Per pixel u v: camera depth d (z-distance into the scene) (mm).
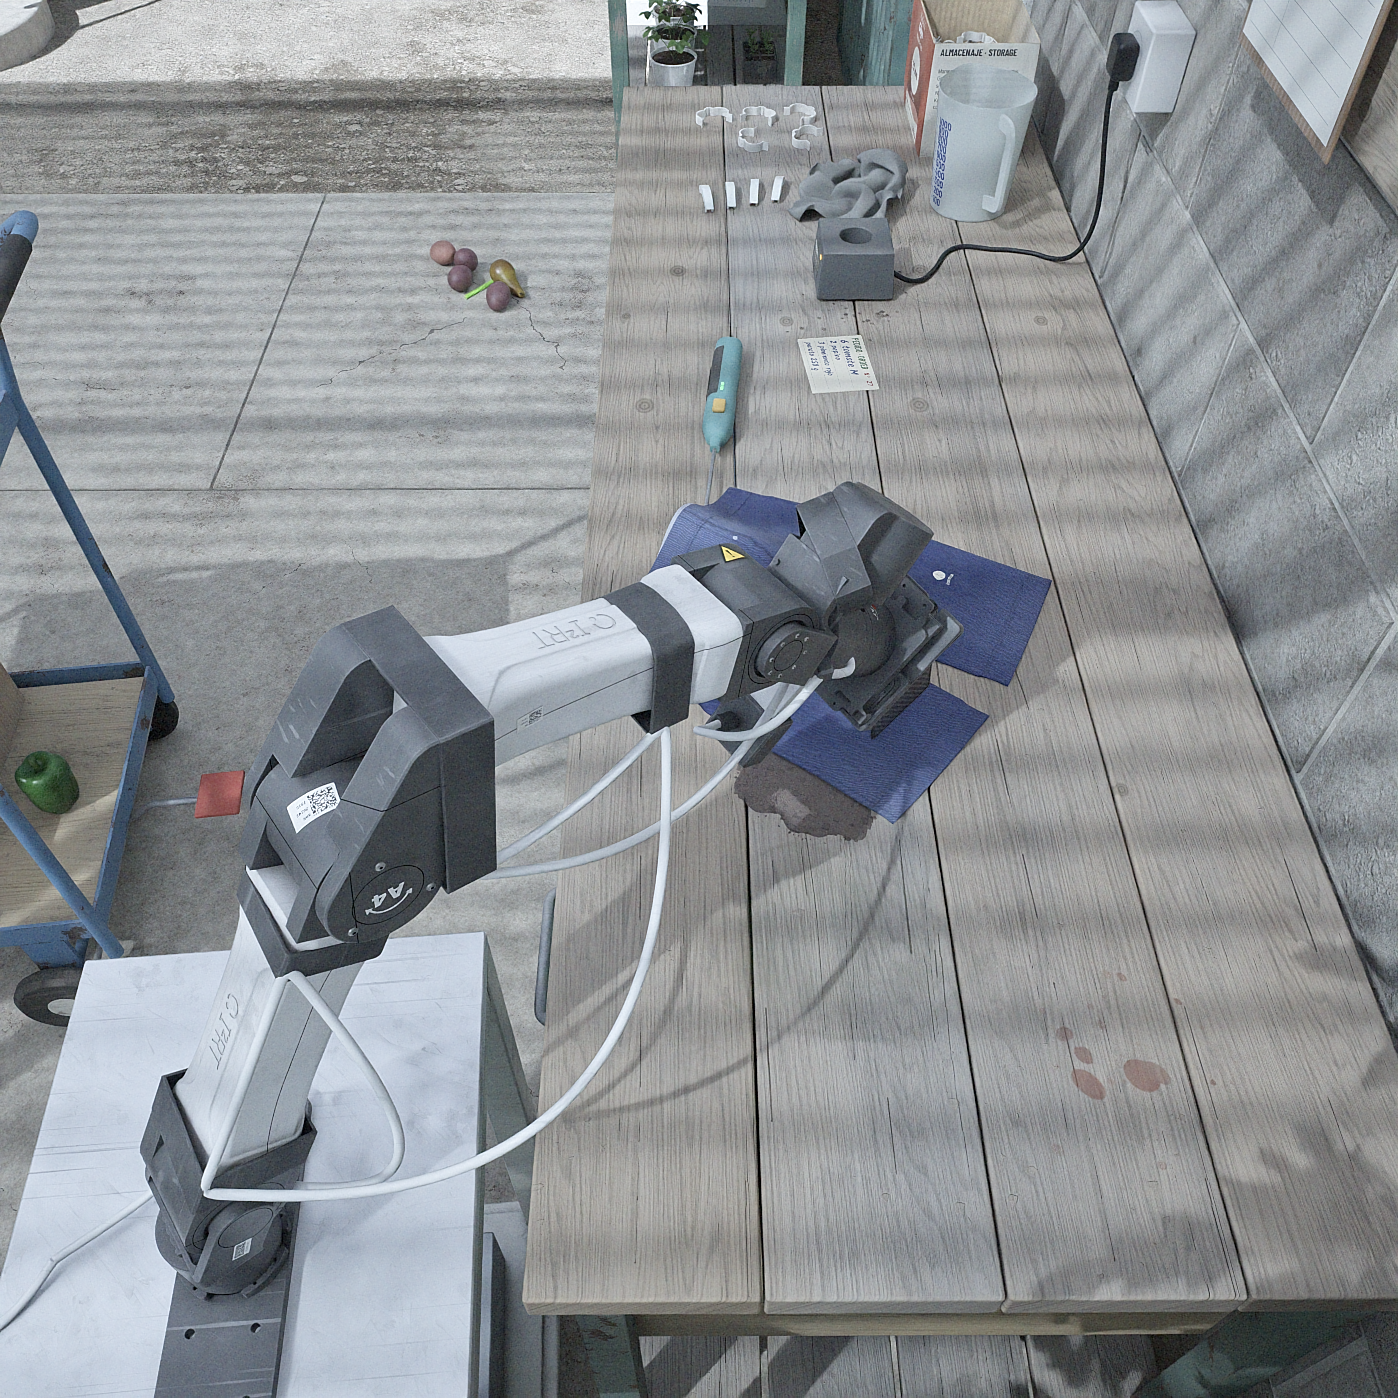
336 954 592
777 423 1306
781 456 1270
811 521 704
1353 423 962
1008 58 1592
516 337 2896
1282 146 1078
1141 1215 778
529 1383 1276
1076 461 1265
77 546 2426
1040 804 984
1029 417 1313
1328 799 1003
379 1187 633
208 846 1968
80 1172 820
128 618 1845
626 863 948
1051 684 1067
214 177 3401
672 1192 787
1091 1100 826
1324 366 1008
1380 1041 853
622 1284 751
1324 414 1013
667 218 1586
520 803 2022
